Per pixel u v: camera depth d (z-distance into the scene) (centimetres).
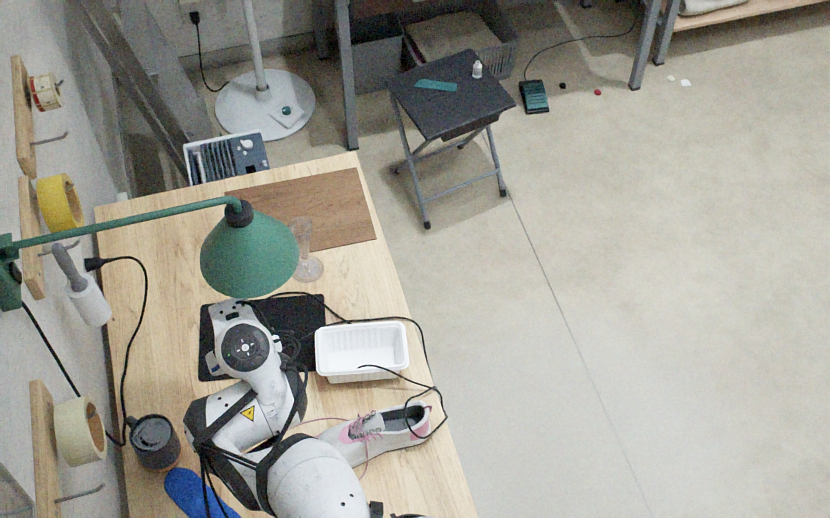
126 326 213.3
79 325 193.2
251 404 140.2
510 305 311.8
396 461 194.4
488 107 299.7
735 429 286.0
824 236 328.2
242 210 142.0
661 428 286.2
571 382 295.3
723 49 383.1
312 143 353.5
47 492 134.9
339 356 208.3
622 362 299.4
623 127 358.1
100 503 174.6
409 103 300.7
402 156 349.7
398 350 204.8
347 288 219.2
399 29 352.8
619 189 340.5
